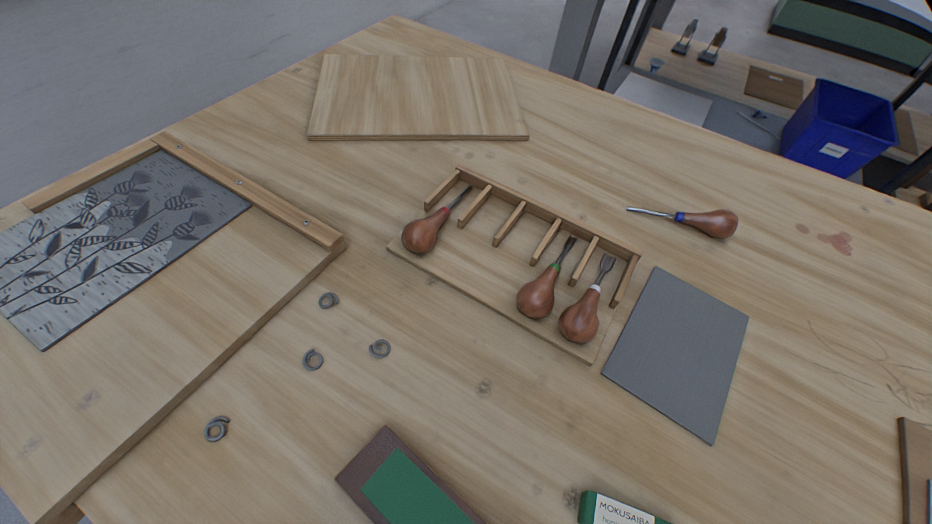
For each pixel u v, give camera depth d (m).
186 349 0.300
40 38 1.210
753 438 0.305
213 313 0.320
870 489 0.290
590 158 0.504
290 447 0.276
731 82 2.128
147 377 0.286
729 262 0.415
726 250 0.425
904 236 0.461
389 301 0.354
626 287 0.384
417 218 0.409
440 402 0.304
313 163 0.456
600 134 0.538
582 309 0.323
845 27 2.770
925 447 0.306
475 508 0.263
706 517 0.270
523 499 0.268
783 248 0.434
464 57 0.640
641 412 0.311
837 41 2.840
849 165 1.440
